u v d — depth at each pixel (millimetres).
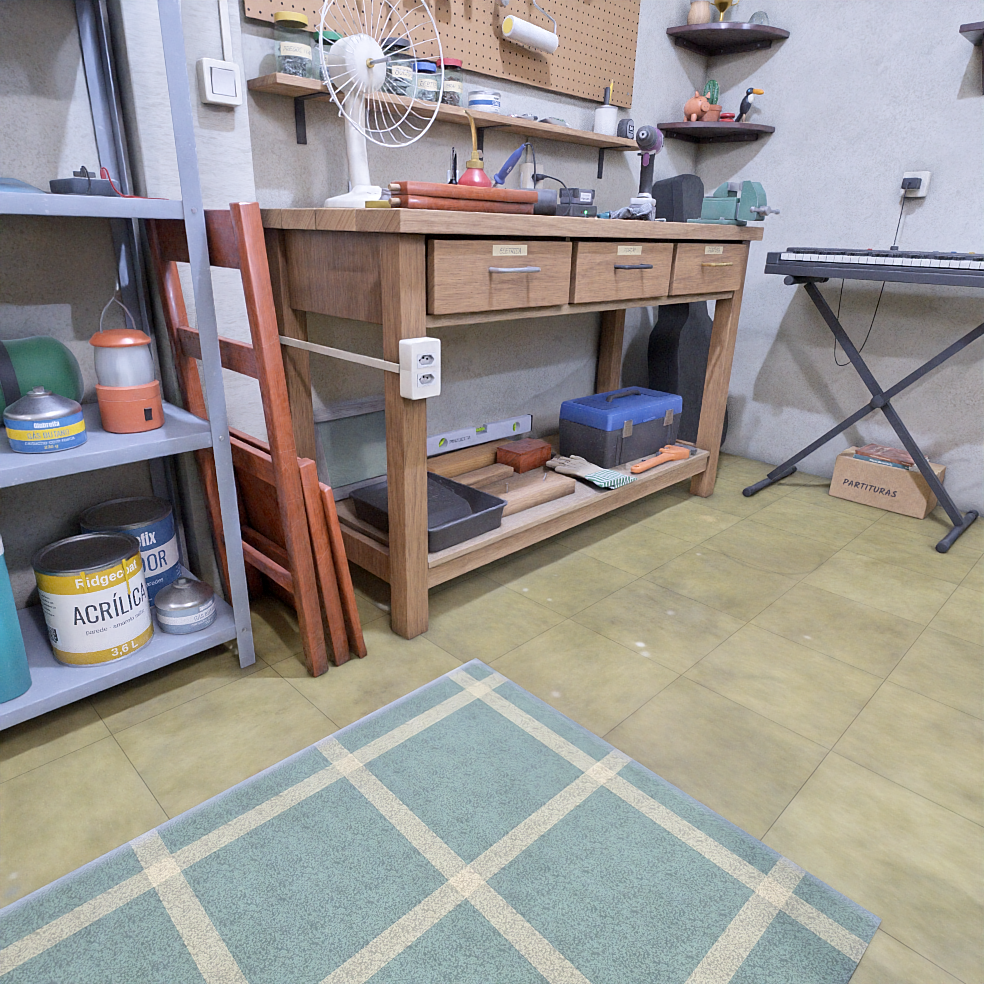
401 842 1007
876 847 1025
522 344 2256
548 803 1083
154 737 1203
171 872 951
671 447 2238
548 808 1074
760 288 2617
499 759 1170
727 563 1903
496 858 986
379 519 1628
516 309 1472
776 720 1289
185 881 938
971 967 859
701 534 2083
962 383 2229
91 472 1429
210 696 1311
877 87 2204
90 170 1286
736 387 2778
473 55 1792
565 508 1800
